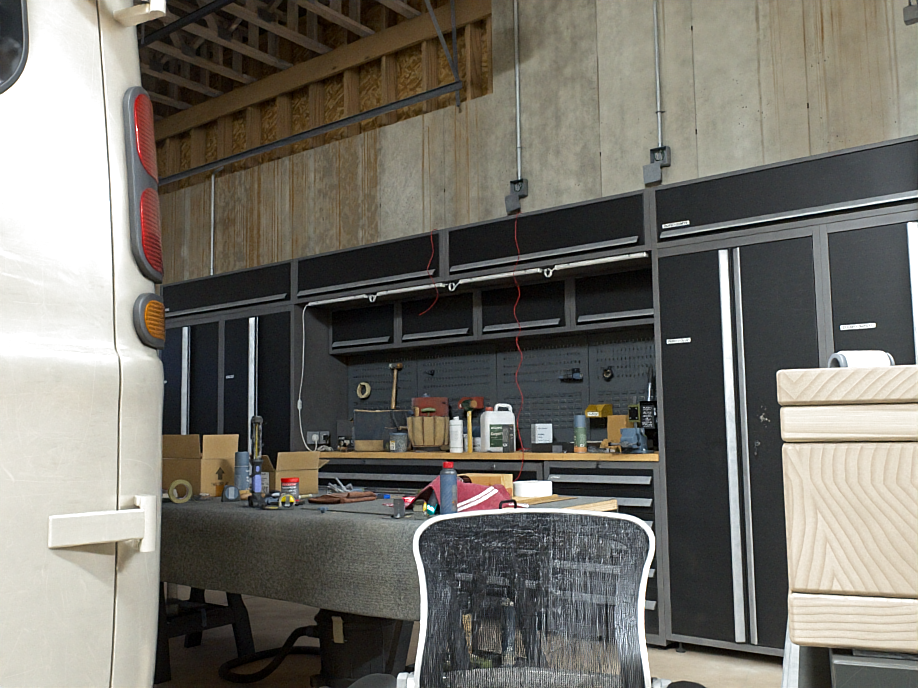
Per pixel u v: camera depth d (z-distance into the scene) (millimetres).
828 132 4418
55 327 1215
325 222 6701
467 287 5399
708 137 4815
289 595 2871
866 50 4331
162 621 3857
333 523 2787
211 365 6493
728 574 3982
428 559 1749
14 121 1194
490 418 5015
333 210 6654
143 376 1336
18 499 1144
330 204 6680
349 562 2712
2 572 1119
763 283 3972
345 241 6550
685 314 4196
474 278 5027
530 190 5533
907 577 492
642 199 4379
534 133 5543
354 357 6297
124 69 1378
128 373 1306
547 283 5082
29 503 1155
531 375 5340
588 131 5296
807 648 645
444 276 5147
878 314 3662
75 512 1210
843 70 4393
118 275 1318
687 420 4154
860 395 506
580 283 4944
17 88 1203
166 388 6832
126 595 1278
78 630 1201
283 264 6059
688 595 4093
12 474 1140
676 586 4133
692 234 4201
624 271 4791
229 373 6353
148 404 1349
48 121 1237
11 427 1144
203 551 3136
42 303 1202
